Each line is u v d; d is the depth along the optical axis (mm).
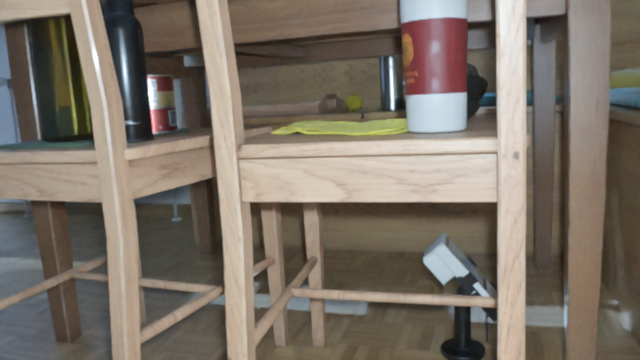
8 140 2676
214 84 631
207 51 621
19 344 1177
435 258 980
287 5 904
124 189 704
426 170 588
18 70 1075
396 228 1699
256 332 729
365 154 607
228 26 628
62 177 732
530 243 1583
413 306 1274
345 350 1076
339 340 1121
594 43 758
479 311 1221
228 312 670
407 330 1148
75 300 1191
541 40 1337
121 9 776
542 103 1401
